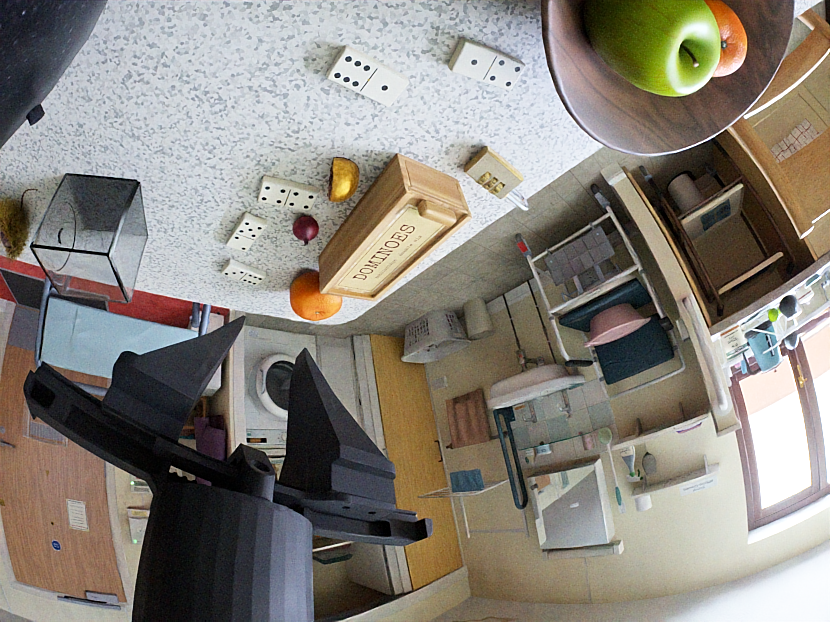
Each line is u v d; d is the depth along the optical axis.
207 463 0.083
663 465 1.327
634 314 1.321
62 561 0.727
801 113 0.586
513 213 1.553
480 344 2.491
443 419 2.595
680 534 1.090
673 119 0.177
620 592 1.179
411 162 0.250
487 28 0.161
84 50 0.097
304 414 0.140
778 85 0.244
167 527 0.058
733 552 0.788
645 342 1.507
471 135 0.241
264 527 0.071
